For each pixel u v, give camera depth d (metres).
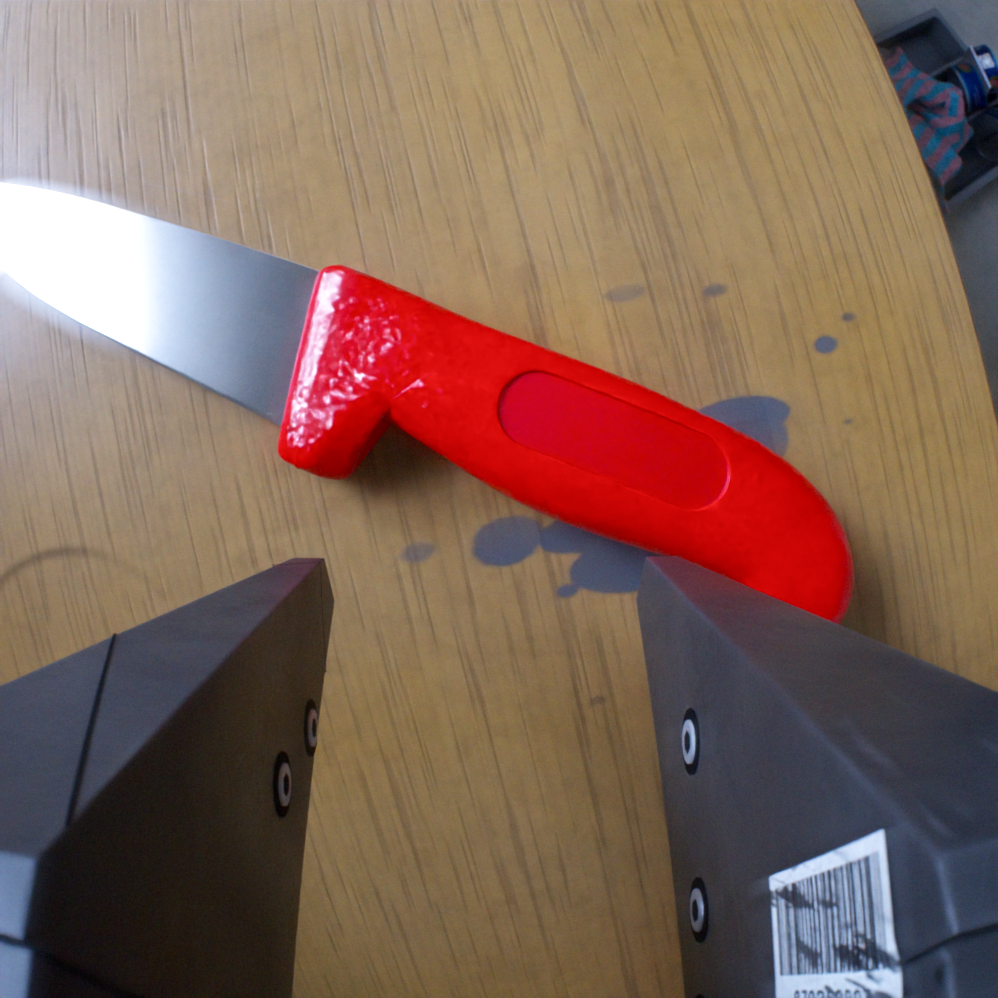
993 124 0.999
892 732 0.053
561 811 0.171
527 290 0.170
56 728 0.053
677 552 0.152
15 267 0.162
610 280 0.170
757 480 0.148
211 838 0.065
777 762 0.063
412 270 0.169
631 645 0.171
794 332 0.171
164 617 0.087
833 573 0.148
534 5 0.169
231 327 0.160
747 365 0.171
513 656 0.170
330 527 0.169
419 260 0.169
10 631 0.167
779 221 0.171
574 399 0.150
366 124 0.168
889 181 0.172
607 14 0.170
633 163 0.170
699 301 0.171
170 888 0.054
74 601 0.168
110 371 0.167
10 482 0.167
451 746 0.170
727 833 0.076
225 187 0.168
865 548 0.172
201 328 0.161
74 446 0.167
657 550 0.153
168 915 0.052
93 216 0.161
